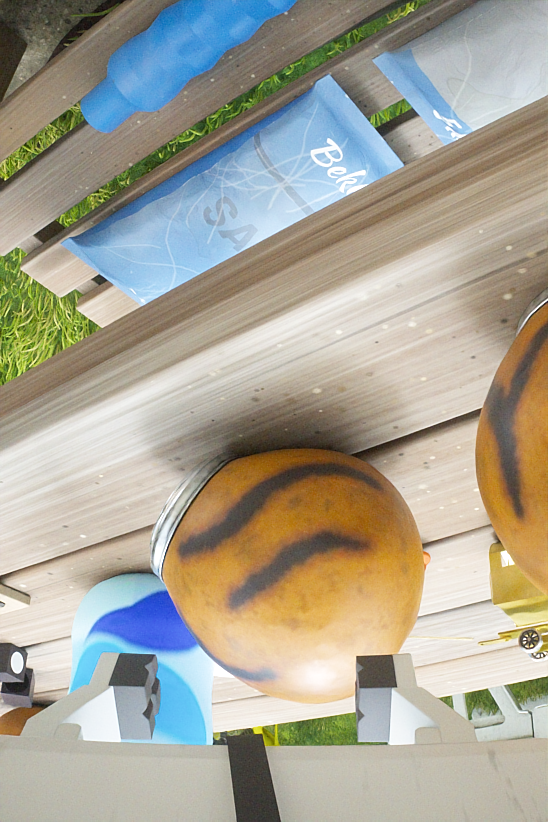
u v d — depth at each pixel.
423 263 0.225
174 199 0.721
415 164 0.294
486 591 0.418
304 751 0.163
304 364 0.264
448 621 0.455
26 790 0.151
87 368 0.370
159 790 0.152
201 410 0.287
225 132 0.720
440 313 0.242
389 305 0.239
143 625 0.377
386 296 0.236
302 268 0.250
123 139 0.726
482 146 0.276
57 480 0.332
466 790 0.149
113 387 0.284
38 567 0.412
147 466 0.320
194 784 0.153
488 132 0.278
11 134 0.720
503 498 0.198
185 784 0.153
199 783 0.154
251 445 0.305
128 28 0.631
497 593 0.342
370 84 0.672
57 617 0.468
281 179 0.682
